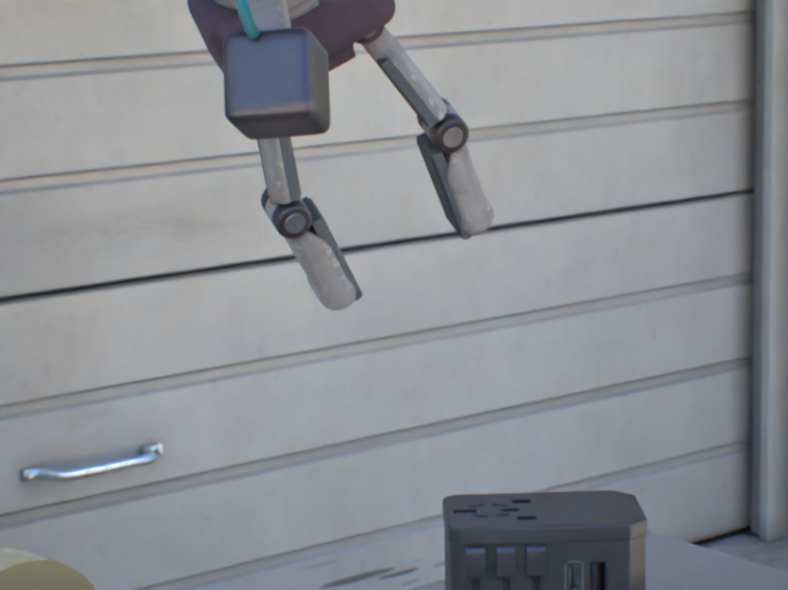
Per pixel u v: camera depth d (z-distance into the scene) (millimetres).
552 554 814
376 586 3071
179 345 2815
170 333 2804
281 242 2895
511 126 3128
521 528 812
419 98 697
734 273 3448
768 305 3436
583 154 3214
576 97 3191
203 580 2892
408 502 3088
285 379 2927
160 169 2771
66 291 2710
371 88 2956
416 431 3089
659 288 3351
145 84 2734
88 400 2747
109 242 2730
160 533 2833
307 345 2943
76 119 2679
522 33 3119
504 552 811
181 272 2809
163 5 2736
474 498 851
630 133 3269
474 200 725
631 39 3246
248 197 2853
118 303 2750
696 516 3464
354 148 2958
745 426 3510
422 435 3095
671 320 3373
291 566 2973
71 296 2706
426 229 3046
